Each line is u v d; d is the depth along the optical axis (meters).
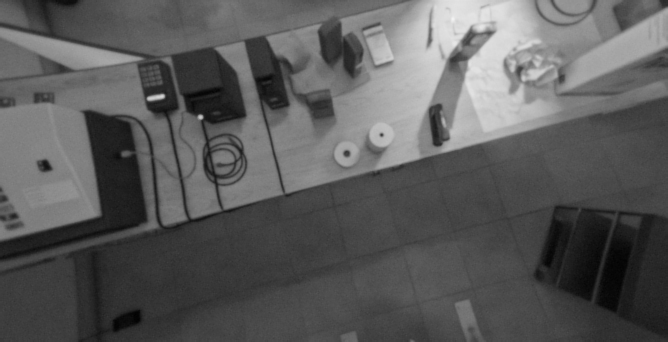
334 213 1.557
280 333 1.469
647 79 0.606
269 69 0.571
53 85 0.692
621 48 0.553
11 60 1.469
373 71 0.703
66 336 1.358
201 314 1.481
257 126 0.681
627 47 0.543
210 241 1.533
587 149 1.616
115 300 1.492
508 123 0.685
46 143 0.511
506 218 1.559
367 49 0.712
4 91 0.688
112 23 1.707
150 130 0.678
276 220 1.550
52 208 0.529
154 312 1.483
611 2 0.728
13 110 0.518
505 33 0.718
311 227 1.546
